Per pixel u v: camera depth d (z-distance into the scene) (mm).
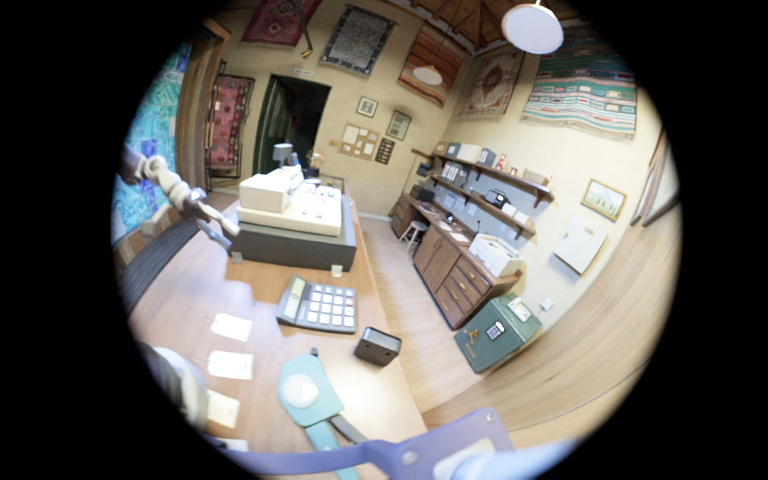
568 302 824
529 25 298
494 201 1562
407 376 903
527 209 1329
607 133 534
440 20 1452
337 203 584
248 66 1111
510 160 1531
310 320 298
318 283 405
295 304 314
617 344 77
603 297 285
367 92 2007
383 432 153
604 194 649
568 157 929
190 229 947
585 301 501
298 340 262
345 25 1234
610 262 492
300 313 305
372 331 261
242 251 347
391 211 3227
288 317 276
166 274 162
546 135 1110
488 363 925
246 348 189
